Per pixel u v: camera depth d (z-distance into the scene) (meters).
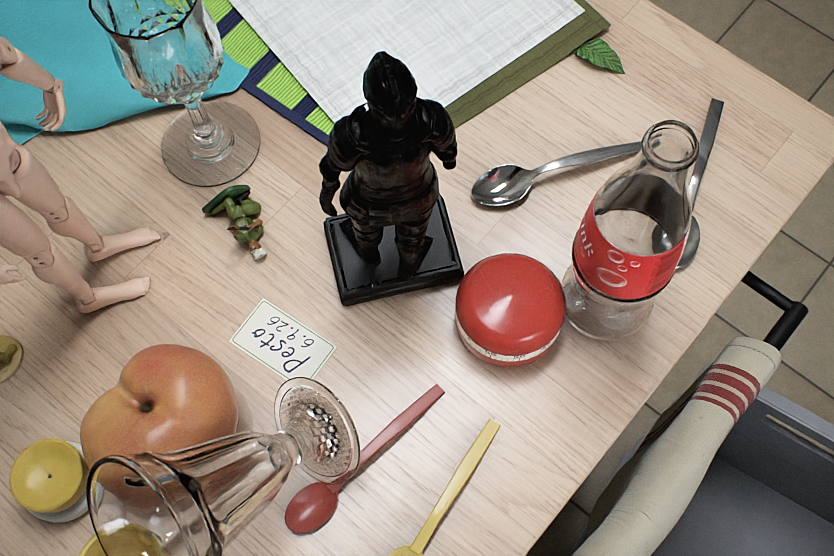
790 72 1.742
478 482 0.571
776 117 0.665
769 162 0.652
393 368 0.598
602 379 0.595
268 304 0.615
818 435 1.015
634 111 0.668
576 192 0.644
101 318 0.612
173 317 0.612
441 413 0.587
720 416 0.650
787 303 0.688
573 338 0.605
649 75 0.679
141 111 0.661
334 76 0.671
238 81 0.674
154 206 0.642
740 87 0.675
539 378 0.595
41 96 0.658
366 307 0.614
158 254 0.629
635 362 0.599
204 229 0.636
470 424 0.585
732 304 1.573
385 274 0.604
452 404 0.589
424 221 0.533
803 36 1.772
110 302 0.610
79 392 0.594
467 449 0.579
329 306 0.614
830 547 1.194
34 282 0.622
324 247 0.630
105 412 0.518
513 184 0.643
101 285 0.621
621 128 0.663
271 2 0.696
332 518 0.564
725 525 1.204
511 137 0.661
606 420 0.585
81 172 0.652
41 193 0.511
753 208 0.639
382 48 0.680
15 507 0.567
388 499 0.568
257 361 0.601
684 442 0.647
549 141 0.659
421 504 0.567
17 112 0.651
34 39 0.667
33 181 0.498
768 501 1.215
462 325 0.575
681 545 1.196
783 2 1.801
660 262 0.486
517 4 0.697
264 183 0.648
